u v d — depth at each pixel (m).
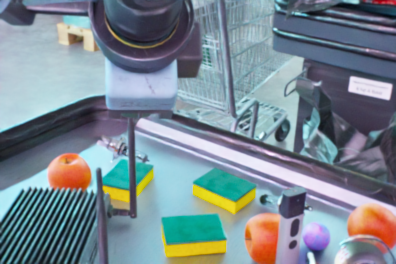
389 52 1.724
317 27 1.847
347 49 1.798
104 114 1.116
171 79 0.392
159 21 0.342
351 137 1.916
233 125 2.178
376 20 1.710
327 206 0.837
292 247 0.636
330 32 1.824
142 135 1.033
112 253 0.728
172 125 1.029
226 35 1.902
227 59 1.966
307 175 0.889
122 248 0.738
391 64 1.740
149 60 0.364
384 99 1.828
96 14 0.373
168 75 0.392
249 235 0.711
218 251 0.731
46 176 0.897
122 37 0.397
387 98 1.821
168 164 0.939
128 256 0.724
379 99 1.837
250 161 0.942
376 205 0.727
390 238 0.706
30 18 0.383
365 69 1.797
